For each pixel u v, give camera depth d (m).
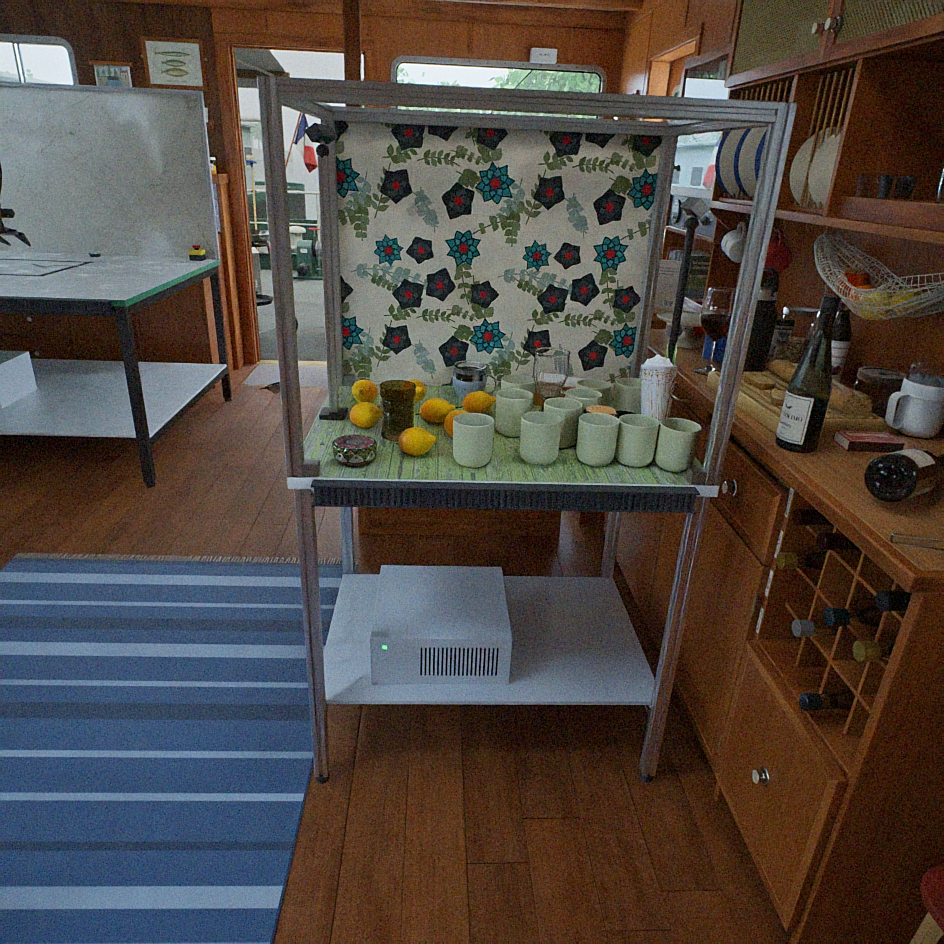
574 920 1.408
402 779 1.712
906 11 1.316
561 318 1.876
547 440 1.412
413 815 1.619
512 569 2.623
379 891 1.448
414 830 1.583
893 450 1.409
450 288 1.832
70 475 3.217
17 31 4.168
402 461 1.438
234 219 4.644
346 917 1.395
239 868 1.477
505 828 1.597
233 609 2.315
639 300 1.865
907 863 1.231
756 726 1.447
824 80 1.736
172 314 4.280
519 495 1.352
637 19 3.990
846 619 1.171
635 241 1.802
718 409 1.332
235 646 2.142
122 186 3.796
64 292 2.879
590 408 1.522
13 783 1.650
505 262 1.810
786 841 1.320
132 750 1.755
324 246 1.507
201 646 2.135
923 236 1.276
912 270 1.653
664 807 1.668
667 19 3.525
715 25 2.914
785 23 1.774
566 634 1.895
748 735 1.482
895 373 1.626
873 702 1.186
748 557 1.494
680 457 1.417
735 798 1.540
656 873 1.510
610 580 2.153
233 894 1.425
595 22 4.277
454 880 1.476
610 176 1.736
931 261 1.590
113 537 2.719
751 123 1.215
